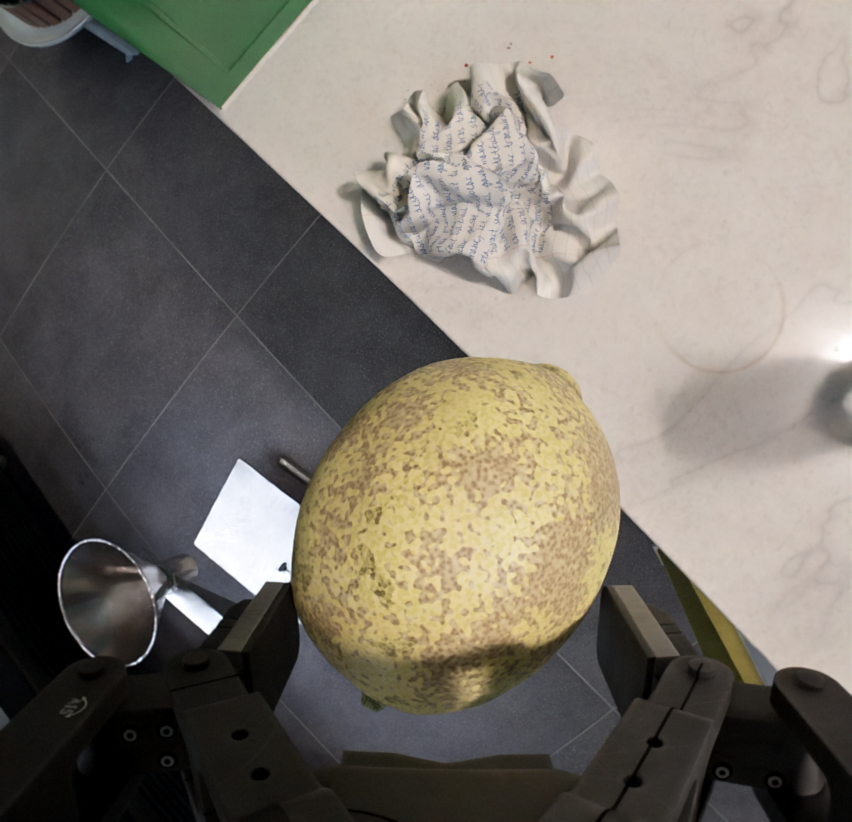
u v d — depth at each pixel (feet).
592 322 1.177
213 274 4.432
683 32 1.099
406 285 1.270
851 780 0.230
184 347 4.522
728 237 1.101
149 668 4.770
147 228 4.583
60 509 4.947
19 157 4.961
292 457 4.318
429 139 1.135
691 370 1.132
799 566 1.089
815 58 1.036
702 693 0.302
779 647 1.102
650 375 1.152
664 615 0.430
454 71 1.223
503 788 0.243
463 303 1.241
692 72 1.099
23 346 4.997
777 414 1.092
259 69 1.341
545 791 0.240
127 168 4.625
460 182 1.063
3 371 5.080
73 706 0.280
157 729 0.312
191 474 4.550
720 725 0.290
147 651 2.587
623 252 1.155
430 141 1.137
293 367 4.287
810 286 1.065
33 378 4.974
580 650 3.851
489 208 1.123
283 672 0.434
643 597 3.737
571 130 1.138
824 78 1.034
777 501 1.097
